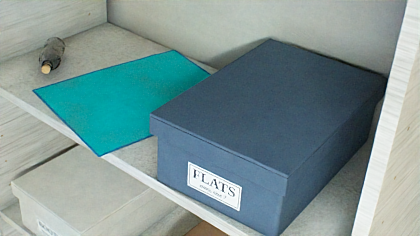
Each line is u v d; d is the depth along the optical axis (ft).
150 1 4.100
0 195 4.228
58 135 4.451
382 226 2.283
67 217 3.710
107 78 3.687
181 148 2.693
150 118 2.699
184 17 3.953
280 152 2.489
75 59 3.880
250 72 3.054
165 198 4.229
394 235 2.510
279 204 2.488
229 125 2.638
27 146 4.252
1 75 3.660
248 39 3.677
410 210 2.566
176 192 2.831
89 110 3.375
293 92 2.908
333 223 2.706
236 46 3.761
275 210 2.510
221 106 2.766
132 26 4.320
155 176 2.922
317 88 2.953
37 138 4.298
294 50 3.291
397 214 2.403
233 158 2.497
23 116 4.118
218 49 3.869
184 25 3.981
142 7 4.175
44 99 3.447
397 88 1.864
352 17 3.164
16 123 4.093
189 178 2.744
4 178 4.197
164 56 3.965
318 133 2.621
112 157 3.060
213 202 2.718
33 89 3.533
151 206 4.131
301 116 2.730
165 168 2.817
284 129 2.634
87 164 4.164
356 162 3.102
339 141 2.769
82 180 4.017
